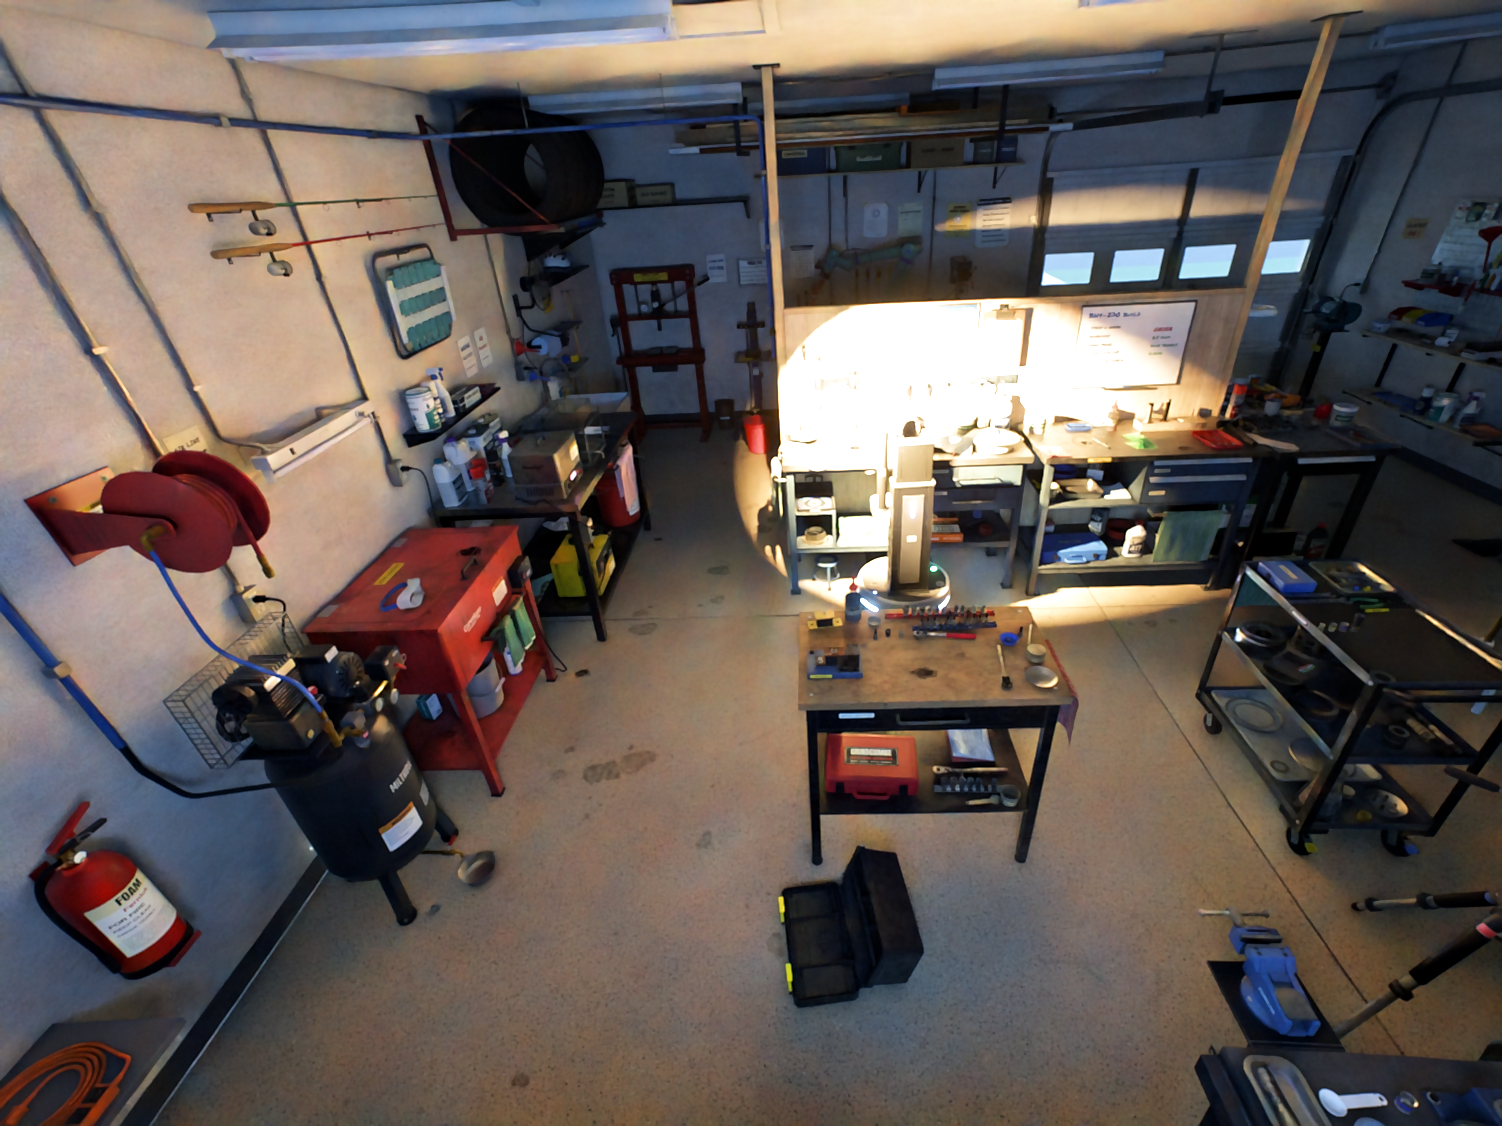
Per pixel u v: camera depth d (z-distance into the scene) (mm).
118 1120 1922
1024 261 6184
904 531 3513
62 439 1798
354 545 2883
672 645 3810
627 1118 1924
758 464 5990
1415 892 2383
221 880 2214
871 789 2475
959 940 2303
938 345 3829
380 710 2153
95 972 1857
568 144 3753
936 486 3779
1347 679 2564
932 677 2198
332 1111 1988
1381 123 5466
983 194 5913
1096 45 3280
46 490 1758
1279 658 2667
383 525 3083
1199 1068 1277
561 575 3868
